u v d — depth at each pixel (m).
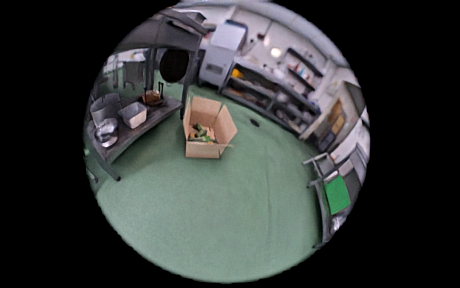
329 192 0.664
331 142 2.172
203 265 0.213
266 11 0.766
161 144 0.668
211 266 0.217
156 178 0.484
